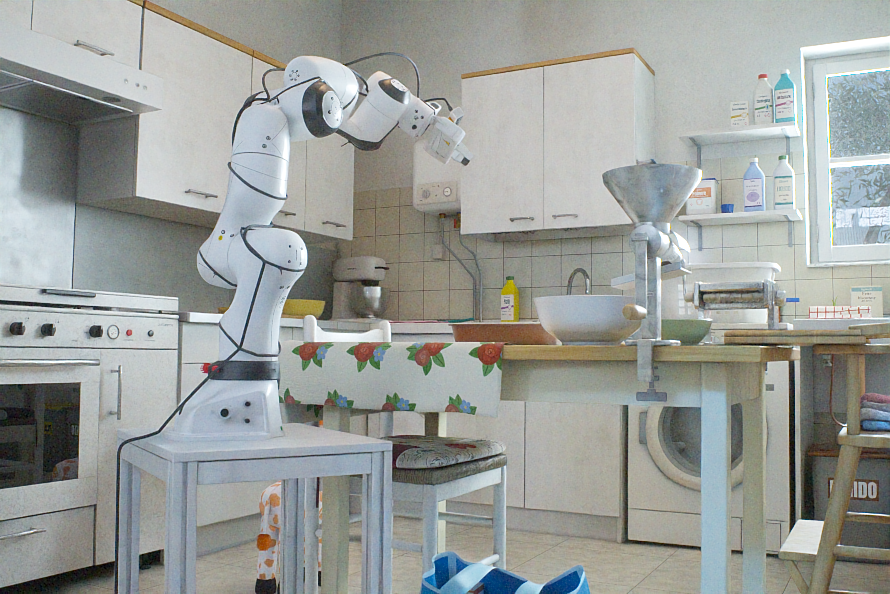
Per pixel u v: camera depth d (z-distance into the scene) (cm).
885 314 340.9
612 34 403.3
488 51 434.0
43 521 240.8
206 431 151.8
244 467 138.5
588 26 409.3
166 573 133.4
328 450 146.3
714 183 361.2
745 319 323.2
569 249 406.9
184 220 362.3
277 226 378.2
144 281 348.7
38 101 286.1
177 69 323.3
